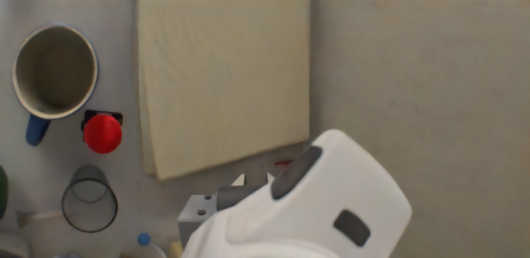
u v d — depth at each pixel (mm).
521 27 183
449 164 295
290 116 414
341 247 90
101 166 258
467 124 269
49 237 210
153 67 255
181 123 288
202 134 310
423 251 330
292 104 413
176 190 331
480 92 249
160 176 278
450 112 288
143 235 288
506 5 192
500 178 232
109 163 264
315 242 87
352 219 91
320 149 100
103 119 203
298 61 409
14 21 158
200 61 293
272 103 383
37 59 172
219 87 317
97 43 235
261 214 90
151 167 270
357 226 91
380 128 383
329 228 90
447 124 294
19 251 157
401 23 325
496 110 233
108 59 248
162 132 273
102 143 204
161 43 256
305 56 419
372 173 98
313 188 90
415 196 342
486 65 236
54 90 204
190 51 282
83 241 243
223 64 315
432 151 316
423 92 317
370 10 362
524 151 202
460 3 246
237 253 78
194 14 276
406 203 103
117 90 261
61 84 209
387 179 101
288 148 475
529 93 190
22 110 184
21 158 187
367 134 405
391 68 353
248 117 355
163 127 274
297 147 493
